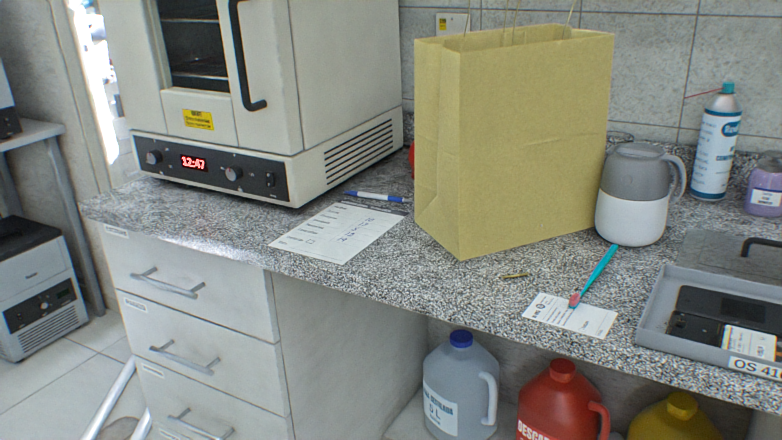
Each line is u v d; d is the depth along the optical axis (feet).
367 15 3.866
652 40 3.705
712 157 3.517
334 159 3.856
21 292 7.189
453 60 2.764
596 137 3.176
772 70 3.461
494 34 3.265
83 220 7.793
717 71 3.599
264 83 3.375
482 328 2.727
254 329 3.693
